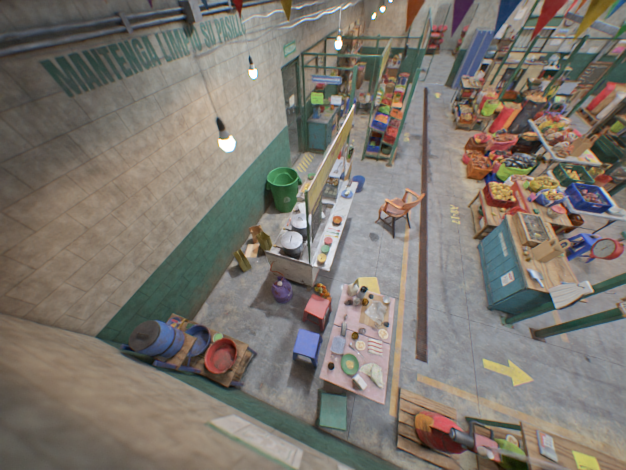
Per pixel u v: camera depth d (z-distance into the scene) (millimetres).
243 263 3474
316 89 5393
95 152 1594
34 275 1447
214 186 2897
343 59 7372
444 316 3065
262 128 3667
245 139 3291
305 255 2894
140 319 2316
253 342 2939
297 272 2958
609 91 6306
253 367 2750
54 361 957
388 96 7029
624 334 2835
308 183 3676
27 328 1277
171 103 2050
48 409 597
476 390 2518
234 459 783
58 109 1363
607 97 6230
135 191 1936
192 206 2617
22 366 780
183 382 1668
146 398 999
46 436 495
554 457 1562
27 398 605
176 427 835
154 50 1799
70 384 804
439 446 1868
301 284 3465
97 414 681
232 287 3476
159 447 650
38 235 1418
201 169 2607
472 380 2580
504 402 2439
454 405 2439
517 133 6192
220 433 970
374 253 3794
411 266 3601
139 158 1899
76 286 1689
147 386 1181
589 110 6755
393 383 2589
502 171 4342
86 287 1757
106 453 525
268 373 2702
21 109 1227
